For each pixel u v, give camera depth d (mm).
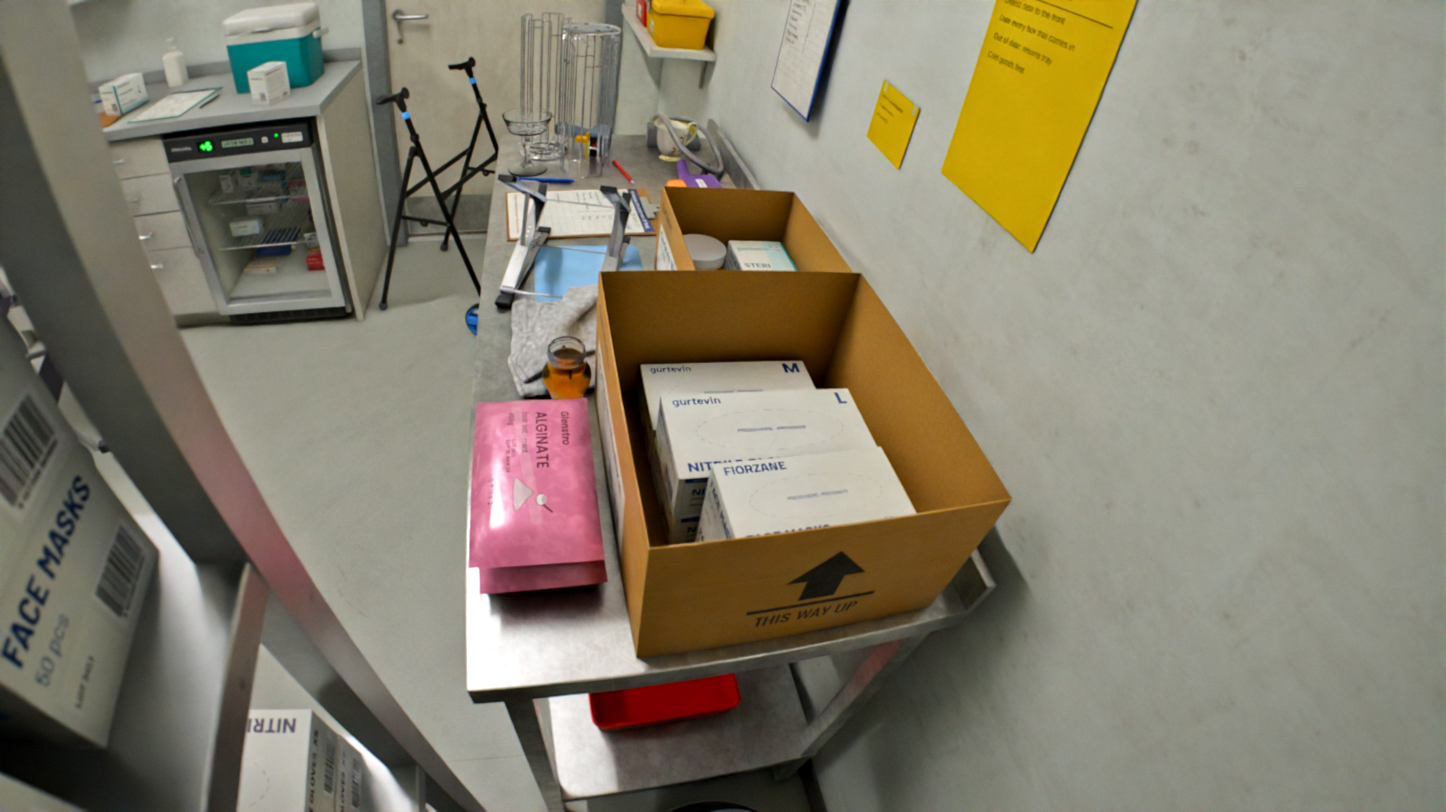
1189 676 446
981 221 714
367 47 2079
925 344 855
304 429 1871
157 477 207
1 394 145
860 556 578
